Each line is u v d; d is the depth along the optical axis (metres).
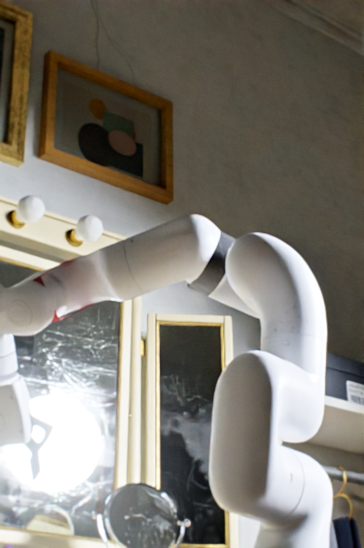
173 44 2.812
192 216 1.503
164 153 2.623
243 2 3.065
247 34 3.027
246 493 1.245
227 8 3.009
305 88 3.115
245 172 2.822
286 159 2.949
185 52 2.831
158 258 1.490
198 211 2.661
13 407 1.593
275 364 1.303
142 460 2.297
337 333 2.840
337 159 3.098
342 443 2.640
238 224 2.738
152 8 2.807
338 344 2.828
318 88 3.156
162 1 2.842
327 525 1.313
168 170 2.602
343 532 2.387
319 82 3.169
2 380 1.593
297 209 2.907
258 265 1.398
